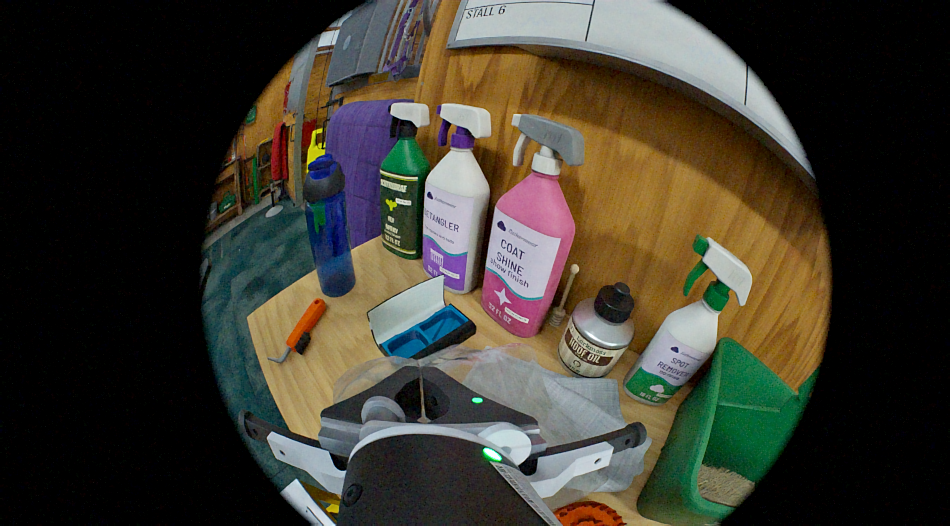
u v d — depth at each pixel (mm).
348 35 607
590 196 352
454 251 403
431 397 134
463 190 349
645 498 194
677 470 176
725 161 220
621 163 307
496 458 57
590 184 344
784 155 130
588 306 350
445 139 362
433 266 445
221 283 1111
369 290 419
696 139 232
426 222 412
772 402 227
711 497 144
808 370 191
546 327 434
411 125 375
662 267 336
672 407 335
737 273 212
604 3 167
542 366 374
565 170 354
